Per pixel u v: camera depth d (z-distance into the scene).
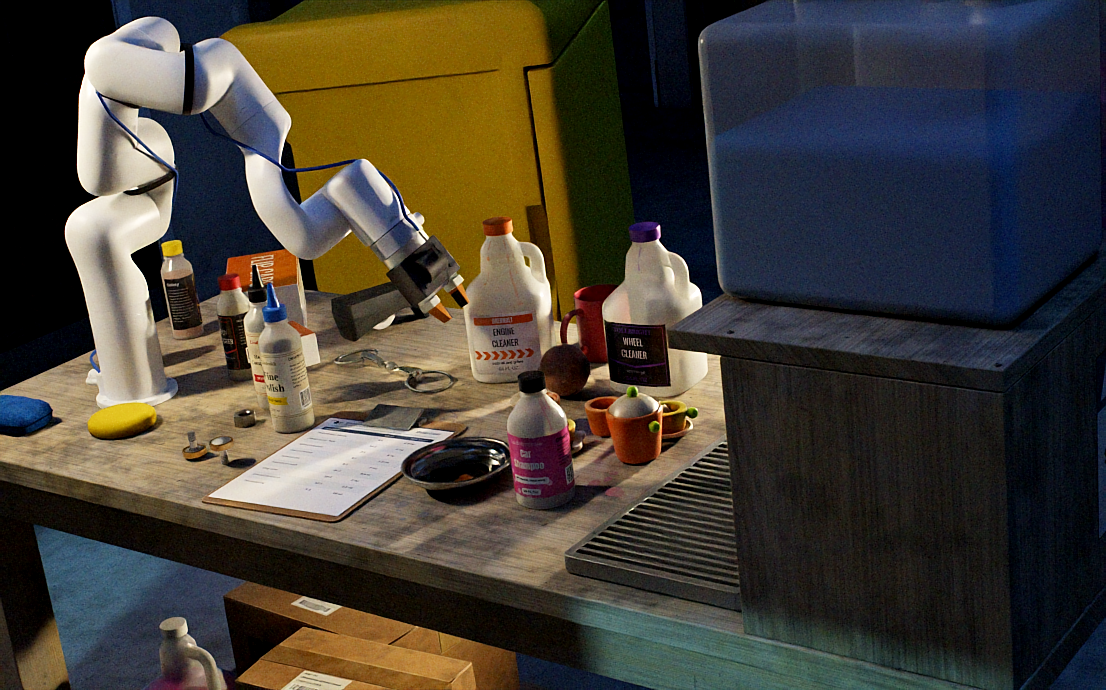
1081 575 1.826
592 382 2.625
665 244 6.355
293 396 2.558
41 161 5.427
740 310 1.835
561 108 3.536
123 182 2.648
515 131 3.539
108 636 4.039
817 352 1.711
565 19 3.648
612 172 4.105
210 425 2.647
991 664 1.713
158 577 4.296
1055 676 1.791
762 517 1.818
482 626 2.178
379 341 2.914
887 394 1.680
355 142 3.620
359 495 2.330
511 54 3.486
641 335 2.509
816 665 1.835
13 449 2.652
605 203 3.978
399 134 3.598
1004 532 1.655
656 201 6.899
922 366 1.647
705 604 1.954
